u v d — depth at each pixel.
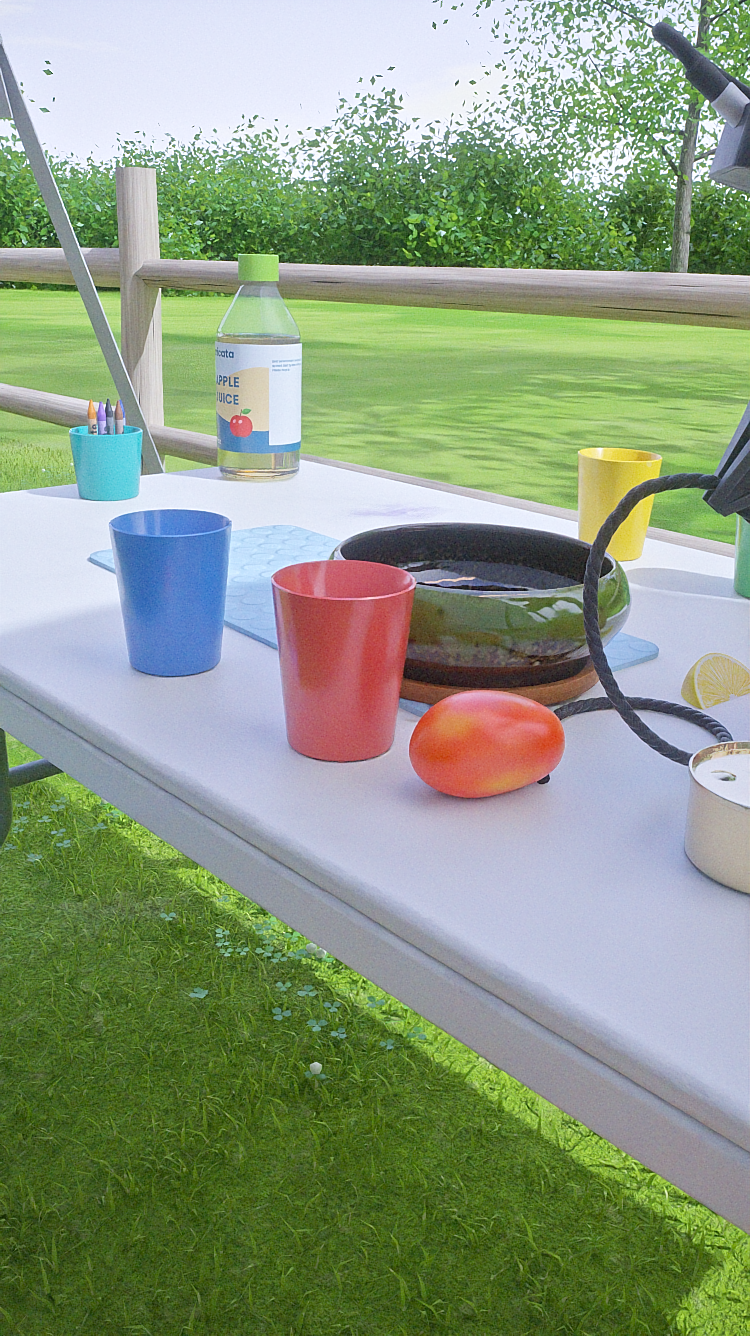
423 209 25.107
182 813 0.522
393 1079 1.094
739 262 24.808
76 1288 0.862
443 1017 0.412
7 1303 0.846
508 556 0.730
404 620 0.521
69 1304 0.848
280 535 0.956
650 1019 0.358
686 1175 0.340
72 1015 1.180
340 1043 1.142
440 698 0.596
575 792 0.513
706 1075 0.333
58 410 3.120
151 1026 1.168
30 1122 1.030
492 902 0.422
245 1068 1.112
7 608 0.750
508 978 0.382
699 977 0.380
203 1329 0.832
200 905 1.390
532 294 1.839
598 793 0.513
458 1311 0.854
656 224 30.265
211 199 24.289
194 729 0.568
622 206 29.698
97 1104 1.056
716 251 26.423
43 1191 0.953
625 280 1.724
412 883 0.433
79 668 0.645
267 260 1.138
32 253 3.067
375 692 0.523
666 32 0.412
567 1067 0.369
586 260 25.001
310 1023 1.150
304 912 0.465
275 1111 1.056
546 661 0.586
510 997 0.382
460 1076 1.111
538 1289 0.876
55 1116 1.038
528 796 0.508
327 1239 0.917
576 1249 0.914
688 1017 0.360
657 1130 0.345
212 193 24.206
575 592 0.583
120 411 1.079
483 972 0.390
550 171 22.936
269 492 1.150
